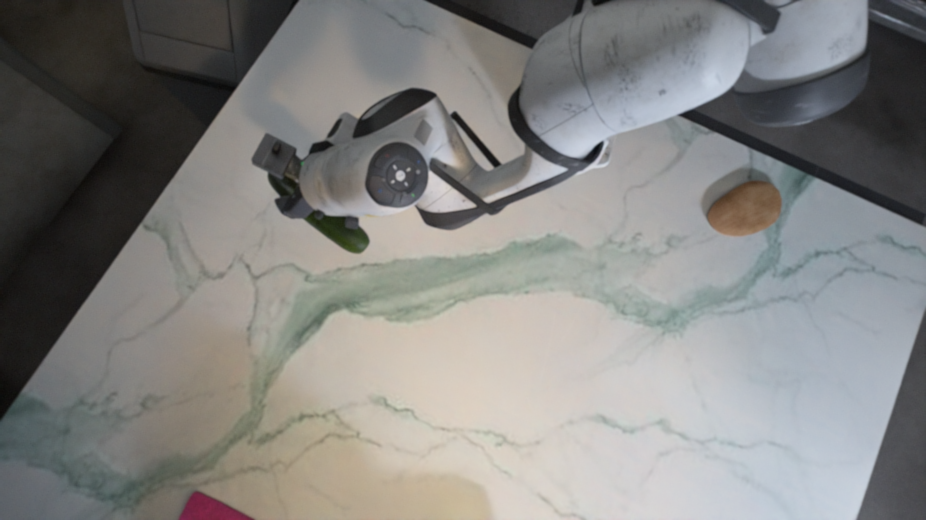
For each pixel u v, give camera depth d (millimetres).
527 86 465
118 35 2167
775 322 974
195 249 1008
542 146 495
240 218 1023
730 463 915
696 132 1065
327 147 617
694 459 917
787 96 427
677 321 974
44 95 1734
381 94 1087
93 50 2150
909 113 2080
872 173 2019
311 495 904
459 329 971
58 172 1909
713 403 939
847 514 896
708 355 960
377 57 1107
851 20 396
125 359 959
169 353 961
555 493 904
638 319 975
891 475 1761
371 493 905
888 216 1022
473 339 967
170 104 2092
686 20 374
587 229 1017
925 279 993
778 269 998
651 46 388
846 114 2079
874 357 958
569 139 478
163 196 1034
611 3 420
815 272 996
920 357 1854
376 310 980
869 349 962
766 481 908
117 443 924
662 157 1052
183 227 1019
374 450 921
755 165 1048
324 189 600
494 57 1107
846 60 409
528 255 1005
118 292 988
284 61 1105
